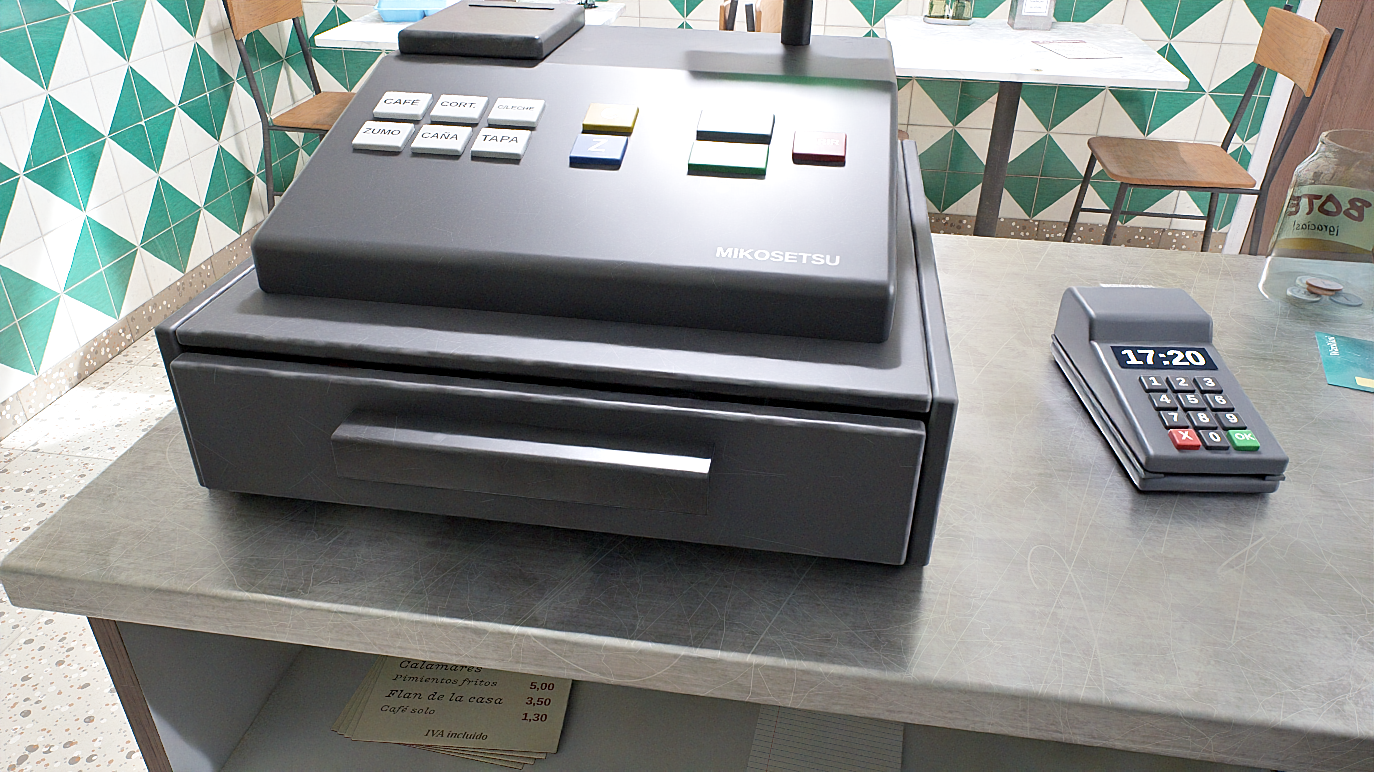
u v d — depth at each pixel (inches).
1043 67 94.82
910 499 18.21
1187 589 19.44
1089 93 122.57
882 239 19.81
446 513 20.11
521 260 19.75
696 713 28.93
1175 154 109.34
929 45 102.75
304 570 19.53
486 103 23.65
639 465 17.59
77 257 95.97
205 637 25.79
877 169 21.48
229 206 119.75
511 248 19.93
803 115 23.06
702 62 25.41
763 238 19.93
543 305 20.08
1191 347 24.56
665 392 23.53
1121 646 18.09
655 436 18.36
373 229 20.50
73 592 19.55
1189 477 21.90
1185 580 19.67
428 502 20.03
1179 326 24.79
